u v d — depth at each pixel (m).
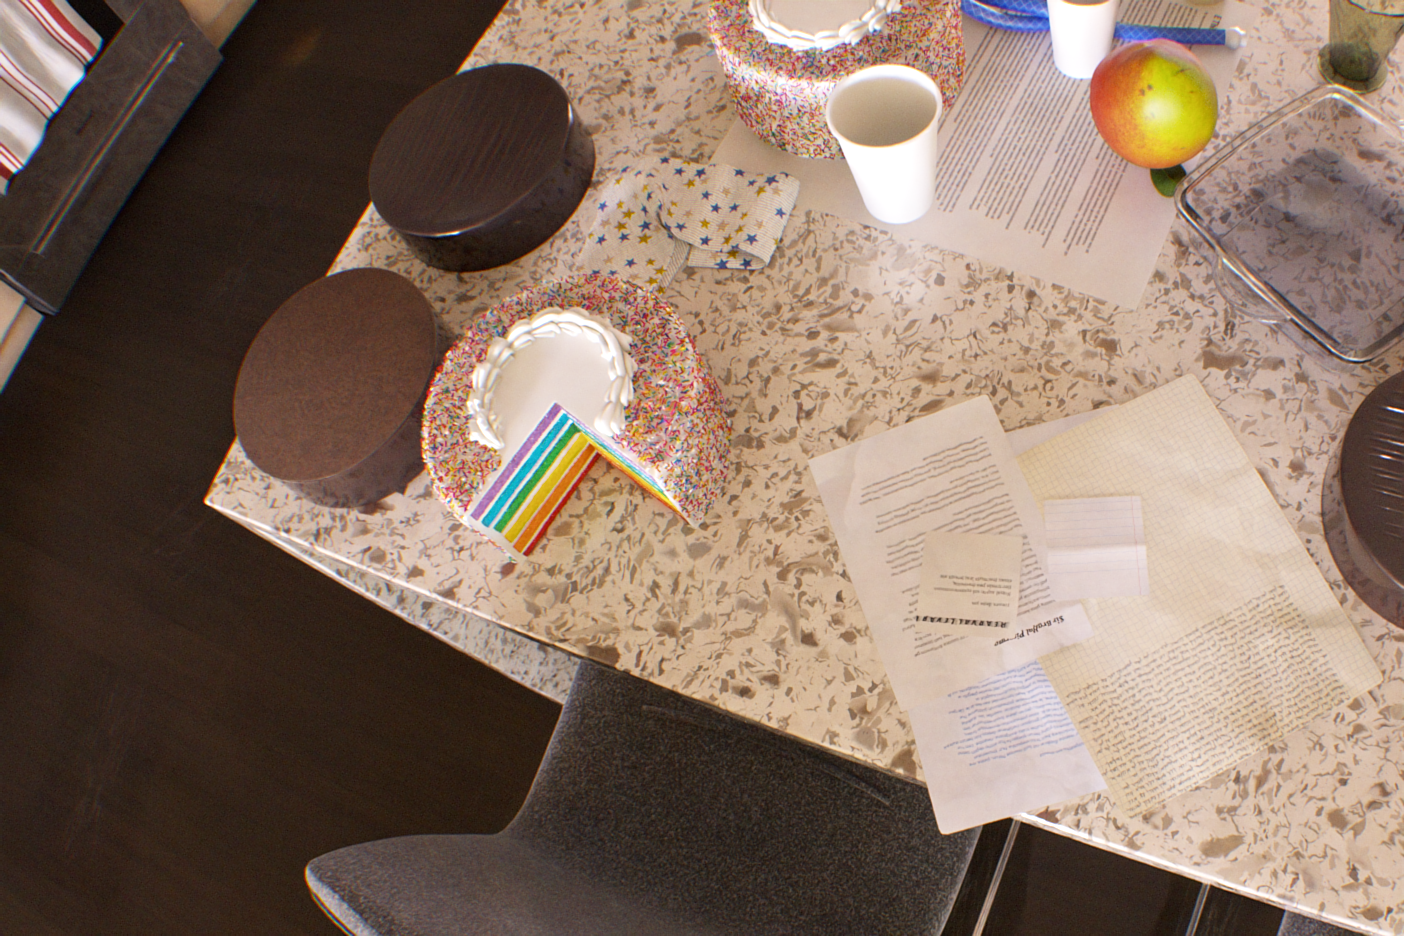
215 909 1.674
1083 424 0.840
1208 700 0.772
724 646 0.806
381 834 1.700
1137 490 0.822
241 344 2.009
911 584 0.810
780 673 0.798
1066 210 0.900
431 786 1.719
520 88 0.904
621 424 0.749
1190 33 0.935
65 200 1.941
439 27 2.235
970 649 0.794
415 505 0.856
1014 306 0.875
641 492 0.846
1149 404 0.843
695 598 0.818
